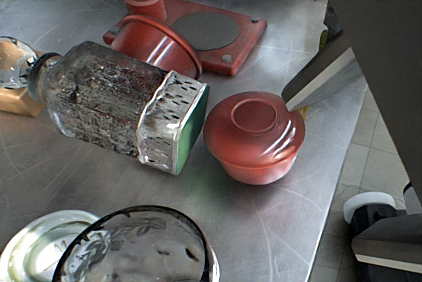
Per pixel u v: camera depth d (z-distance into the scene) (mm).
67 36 570
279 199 434
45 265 354
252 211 421
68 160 437
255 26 604
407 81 66
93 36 576
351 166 1607
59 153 441
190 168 447
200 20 596
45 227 370
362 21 69
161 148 376
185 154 420
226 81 545
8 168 422
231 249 391
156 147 376
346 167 1601
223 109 391
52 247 365
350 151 1657
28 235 361
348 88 563
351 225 1332
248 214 418
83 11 611
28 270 349
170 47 443
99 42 569
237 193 433
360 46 72
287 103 131
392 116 73
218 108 395
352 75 116
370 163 1627
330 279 1298
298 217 422
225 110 390
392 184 1571
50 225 372
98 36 577
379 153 1667
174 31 444
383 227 135
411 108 68
